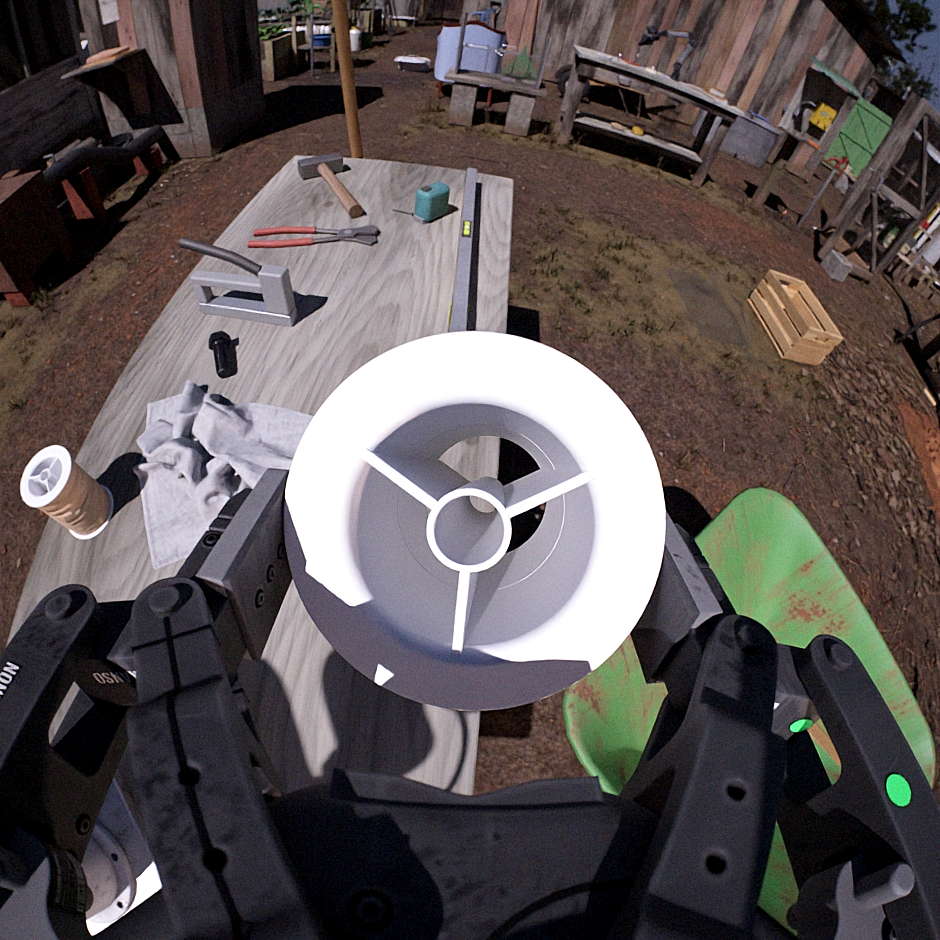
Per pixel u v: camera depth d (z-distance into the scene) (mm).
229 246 696
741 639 58
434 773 363
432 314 663
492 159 2694
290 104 3045
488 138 2933
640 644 83
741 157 4348
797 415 1852
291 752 351
